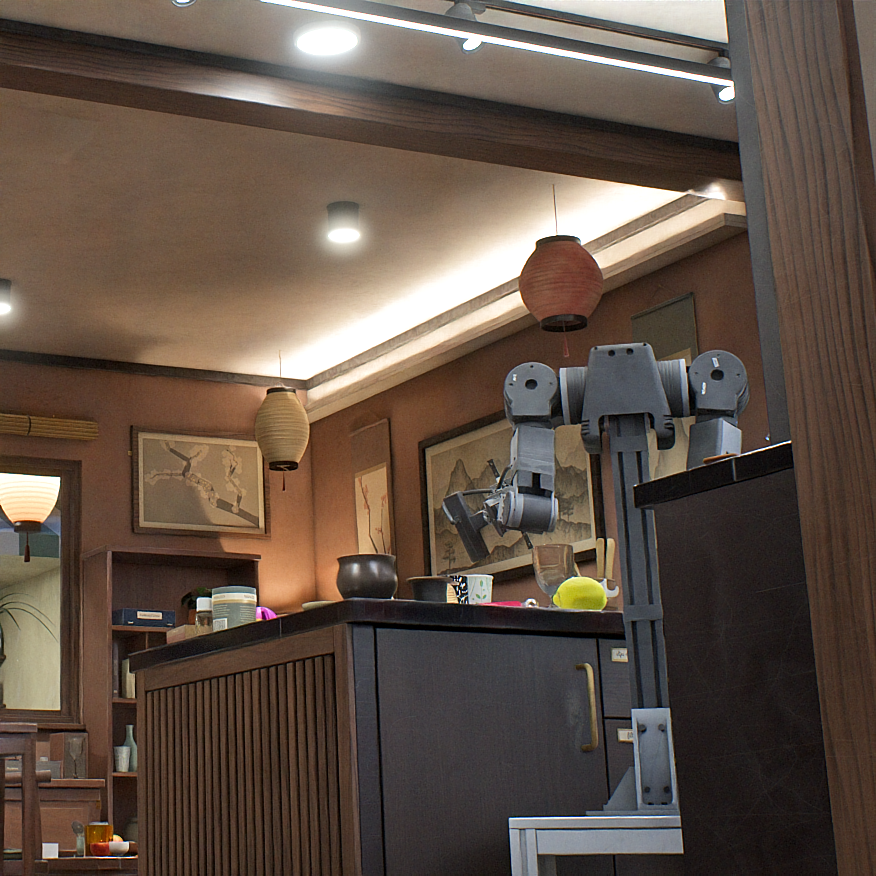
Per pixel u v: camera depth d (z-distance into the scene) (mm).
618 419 3224
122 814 8710
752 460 2155
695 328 6929
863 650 1658
